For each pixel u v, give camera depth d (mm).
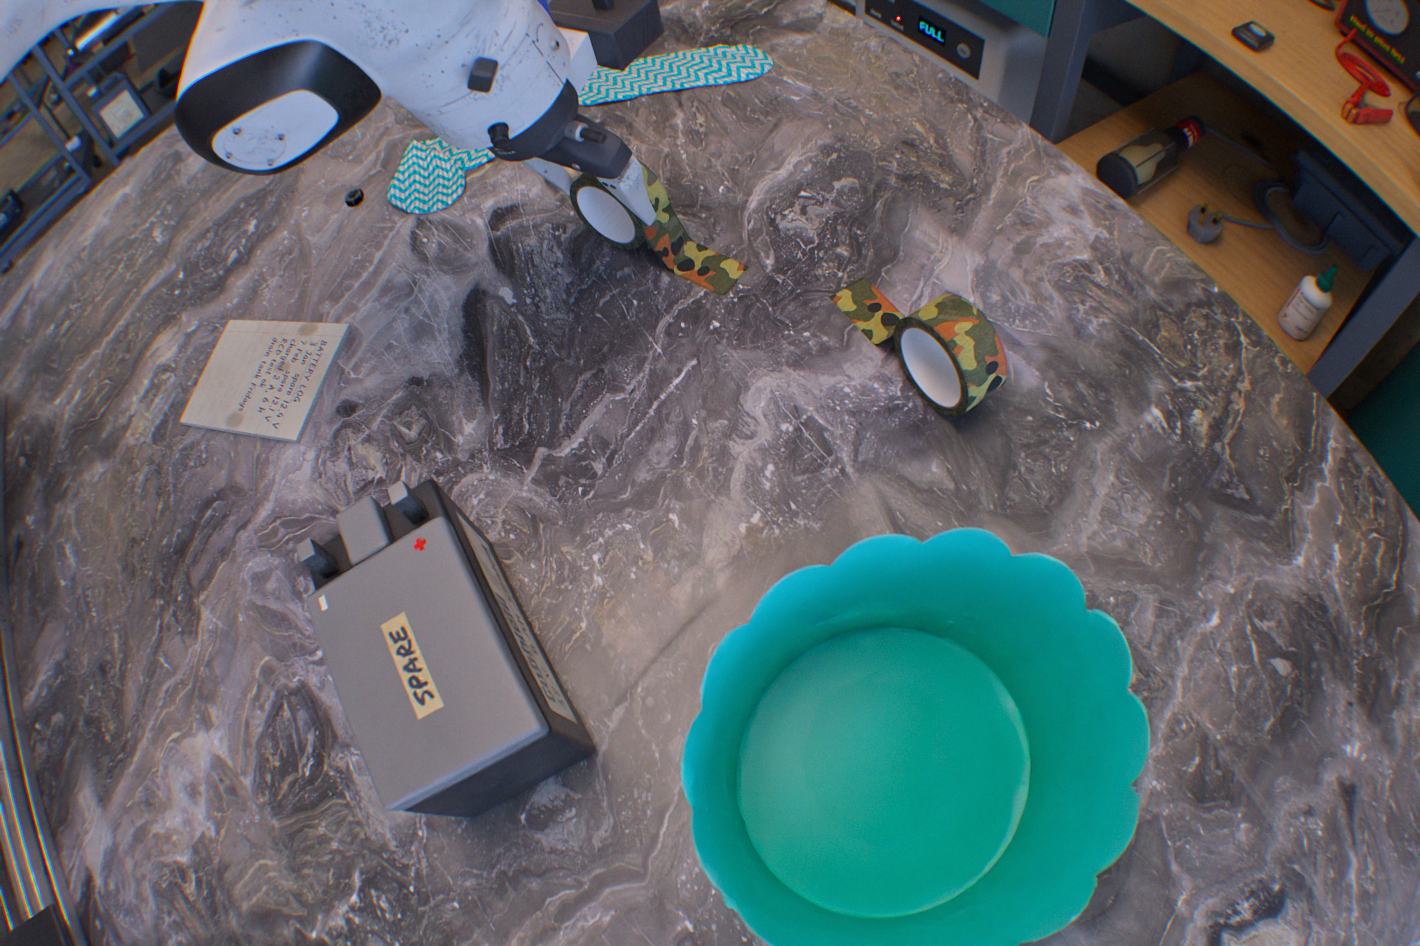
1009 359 481
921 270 519
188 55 254
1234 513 417
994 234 529
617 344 514
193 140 271
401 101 319
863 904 349
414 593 336
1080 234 525
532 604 440
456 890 369
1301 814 326
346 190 632
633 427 485
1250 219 826
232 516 489
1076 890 249
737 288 525
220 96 251
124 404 556
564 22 384
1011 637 358
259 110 262
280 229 623
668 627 427
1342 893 295
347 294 568
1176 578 405
